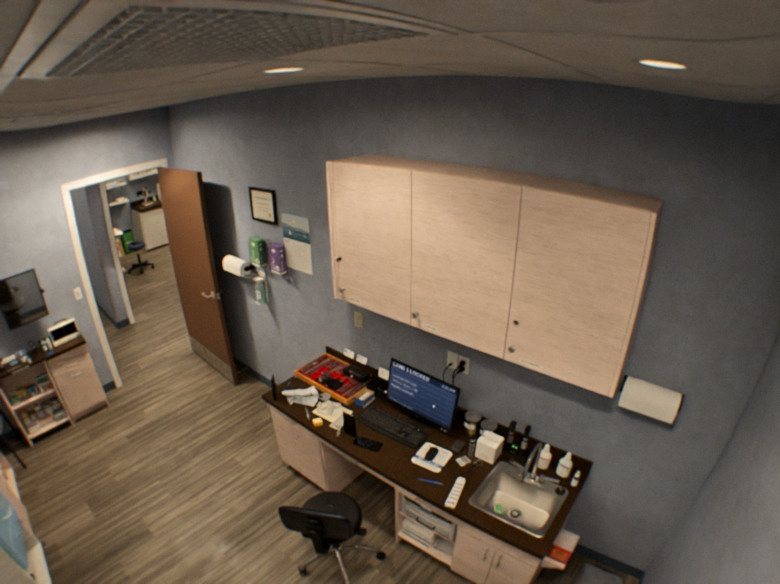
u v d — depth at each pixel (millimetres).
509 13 483
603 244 1468
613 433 2037
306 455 2905
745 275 1396
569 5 398
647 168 1535
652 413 1705
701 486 1768
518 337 1841
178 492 2925
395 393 2705
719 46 474
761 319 1396
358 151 2461
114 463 3104
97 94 1147
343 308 3041
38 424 3193
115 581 2154
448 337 2092
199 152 3600
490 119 1899
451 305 2013
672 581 1526
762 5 321
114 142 3418
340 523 1962
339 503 2382
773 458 1051
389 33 646
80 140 3141
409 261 2079
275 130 2850
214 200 3684
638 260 1401
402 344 2795
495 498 2272
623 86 1468
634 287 1442
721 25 380
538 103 1728
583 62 935
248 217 3414
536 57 936
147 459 3202
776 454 1040
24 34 375
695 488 1793
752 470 1177
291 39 652
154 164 3819
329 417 2711
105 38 406
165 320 5446
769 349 1403
